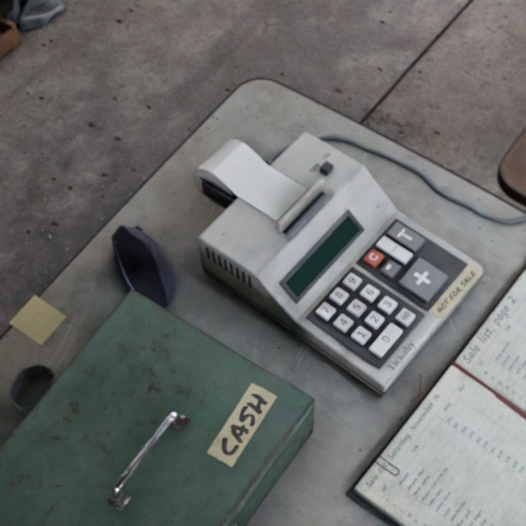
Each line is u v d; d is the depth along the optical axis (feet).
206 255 3.343
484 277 3.369
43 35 7.454
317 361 3.310
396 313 3.223
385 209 3.366
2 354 3.465
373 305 3.245
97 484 2.901
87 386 3.036
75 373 3.059
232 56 7.112
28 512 2.890
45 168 6.866
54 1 7.498
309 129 3.720
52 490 2.909
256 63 7.056
